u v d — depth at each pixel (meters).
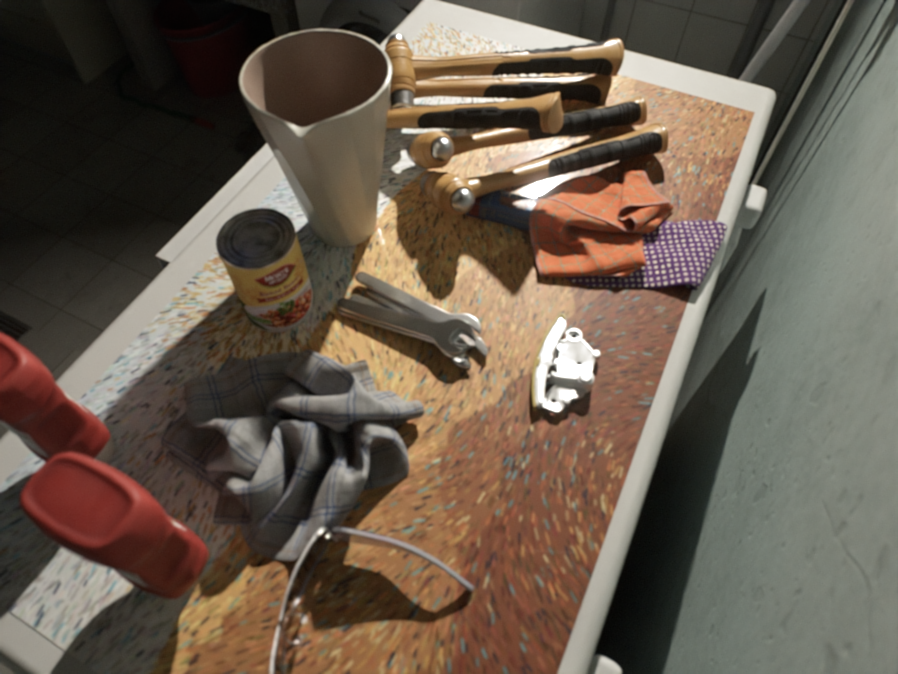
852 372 0.483
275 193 0.750
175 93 2.254
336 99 0.644
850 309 0.544
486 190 0.689
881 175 0.612
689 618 0.637
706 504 0.758
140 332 0.639
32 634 0.482
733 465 0.710
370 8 1.344
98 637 0.480
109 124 2.160
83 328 1.679
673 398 0.594
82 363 0.619
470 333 0.606
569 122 0.750
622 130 0.807
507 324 0.639
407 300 0.642
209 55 2.100
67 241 1.857
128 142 2.106
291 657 0.470
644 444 0.564
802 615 0.402
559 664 0.466
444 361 0.615
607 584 0.499
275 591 0.497
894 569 0.324
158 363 0.617
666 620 0.722
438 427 0.575
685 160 0.774
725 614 0.540
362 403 0.529
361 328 0.638
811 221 0.823
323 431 0.571
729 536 0.618
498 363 0.613
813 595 0.398
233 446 0.509
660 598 0.793
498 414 0.582
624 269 0.666
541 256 0.683
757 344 0.839
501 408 0.585
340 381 0.561
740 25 1.646
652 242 0.691
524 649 0.472
